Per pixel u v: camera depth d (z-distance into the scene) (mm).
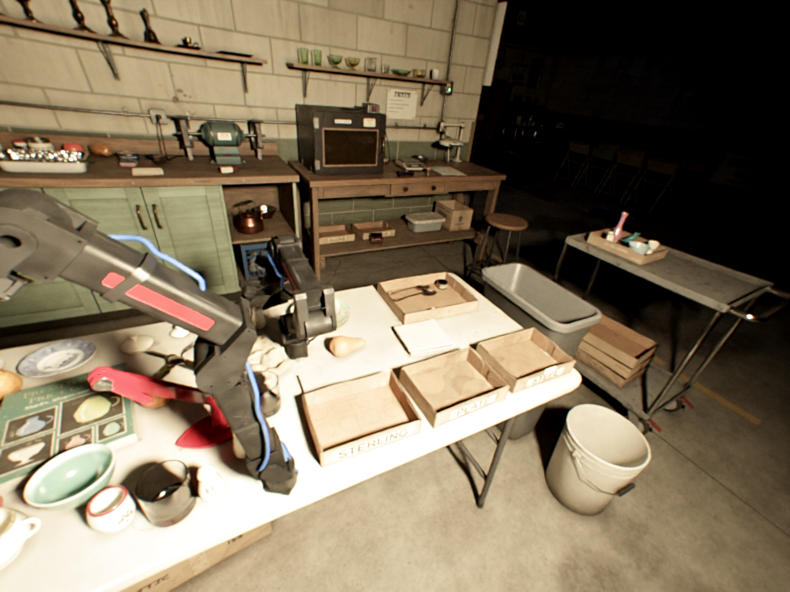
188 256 2244
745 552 1460
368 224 3187
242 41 2294
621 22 9420
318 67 2363
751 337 2829
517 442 1778
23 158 1750
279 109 2576
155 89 2223
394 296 1422
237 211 2777
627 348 2022
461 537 1382
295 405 926
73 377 906
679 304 3190
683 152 8222
